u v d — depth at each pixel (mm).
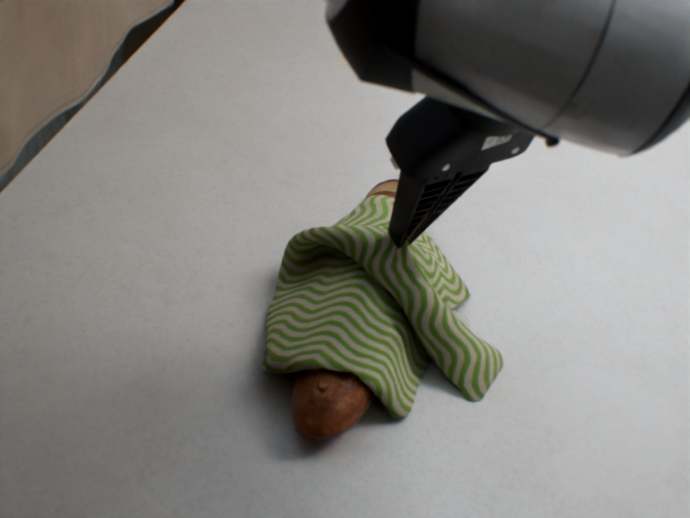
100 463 626
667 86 382
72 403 665
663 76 380
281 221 870
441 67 384
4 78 842
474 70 383
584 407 720
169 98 1029
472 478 652
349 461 651
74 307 744
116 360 703
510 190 959
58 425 647
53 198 857
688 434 710
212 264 807
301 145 982
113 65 2019
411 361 719
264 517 606
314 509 616
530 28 370
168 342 725
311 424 639
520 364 751
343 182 935
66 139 939
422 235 815
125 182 891
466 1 360
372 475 644
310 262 778
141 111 1000
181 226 846
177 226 845
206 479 625
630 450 690
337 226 740
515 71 381
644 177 1012
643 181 1005
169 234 834
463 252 864
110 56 1077
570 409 717
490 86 389
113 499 604
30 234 812
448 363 712
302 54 1155
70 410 659
